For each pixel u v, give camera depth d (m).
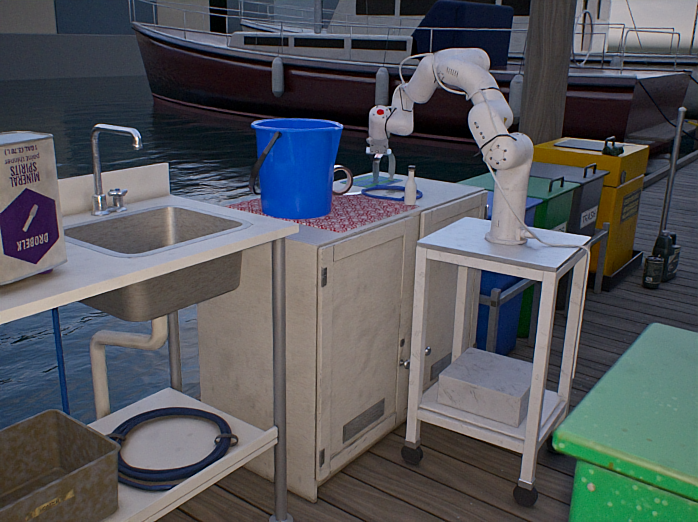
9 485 1.634
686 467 0.611
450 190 2.532
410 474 2.231
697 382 0.764
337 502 2.089
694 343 0.863
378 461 2.295
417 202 2.338
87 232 1.686
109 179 1.837
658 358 0.820
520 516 2.048
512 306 2.996
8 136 1.258
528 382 2.158
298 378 1.995
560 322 3.458
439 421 2.173
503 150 1.913
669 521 0.633
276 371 1.841
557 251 1.986
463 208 2.441
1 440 1.601
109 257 1.443
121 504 1.608
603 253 3.784
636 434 0.661
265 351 2.053
